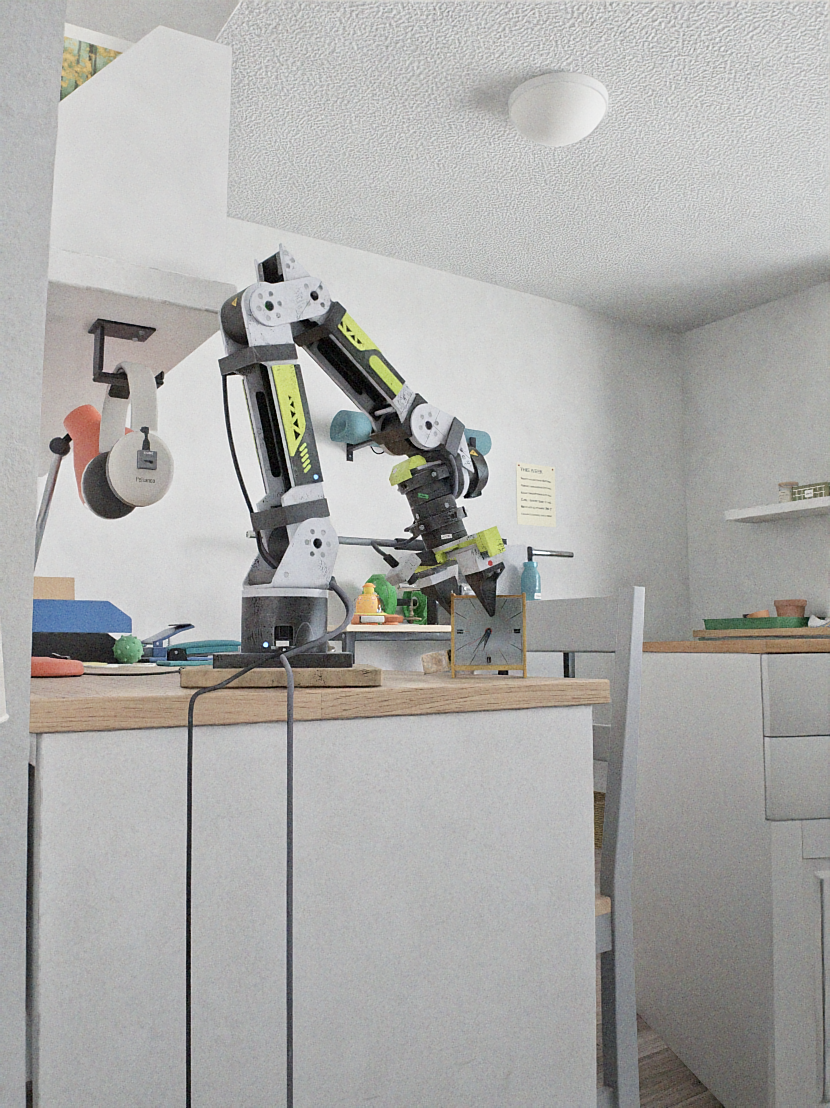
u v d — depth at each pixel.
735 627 3.624
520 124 2.488
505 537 3.718
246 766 0.827
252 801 0.827
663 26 2.162
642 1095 1.517
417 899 0.912
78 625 1.822
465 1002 0.932
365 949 0.875
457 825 0.946
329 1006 0.849
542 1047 0.980
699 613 4.237
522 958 0.976
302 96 2.458
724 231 3.290
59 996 0.721
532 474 3.824
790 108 2.500
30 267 0.588
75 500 2.806
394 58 2.295
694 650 1.626
